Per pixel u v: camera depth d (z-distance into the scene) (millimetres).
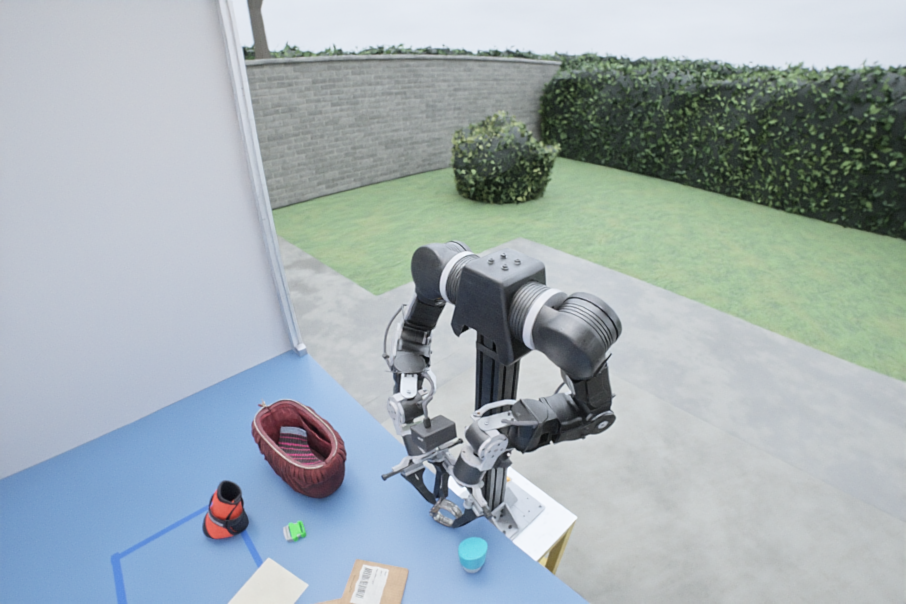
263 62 4071
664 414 2028
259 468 881
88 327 827
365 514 798
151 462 869
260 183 979
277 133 4557
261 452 826
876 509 1490
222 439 947
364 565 700
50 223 713
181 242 915
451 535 763
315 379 1152
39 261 722
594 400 681
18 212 676
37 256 717
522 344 672
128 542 702
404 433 739
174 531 730
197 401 1055
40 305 748
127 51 696
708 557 1370
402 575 687
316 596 648
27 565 660
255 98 4206
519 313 624
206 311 1026
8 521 729
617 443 1878
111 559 672
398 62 5265
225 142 897
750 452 1784
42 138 662
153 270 890
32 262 715
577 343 552
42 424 825
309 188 5153
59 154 685
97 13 650
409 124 5830
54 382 814
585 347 552
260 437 789
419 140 6077
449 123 6341
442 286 731
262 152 4525
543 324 593
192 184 882
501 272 638
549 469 1763
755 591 1251
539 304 607
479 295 660
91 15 646
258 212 1018
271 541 732
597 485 1683
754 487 1617
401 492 847
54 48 632
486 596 659
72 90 665
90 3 640
